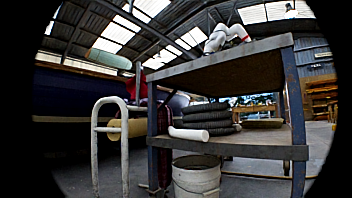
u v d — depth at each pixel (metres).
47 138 1.015
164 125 0.829
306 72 6.899
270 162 1.342
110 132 0.631
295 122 0.334
